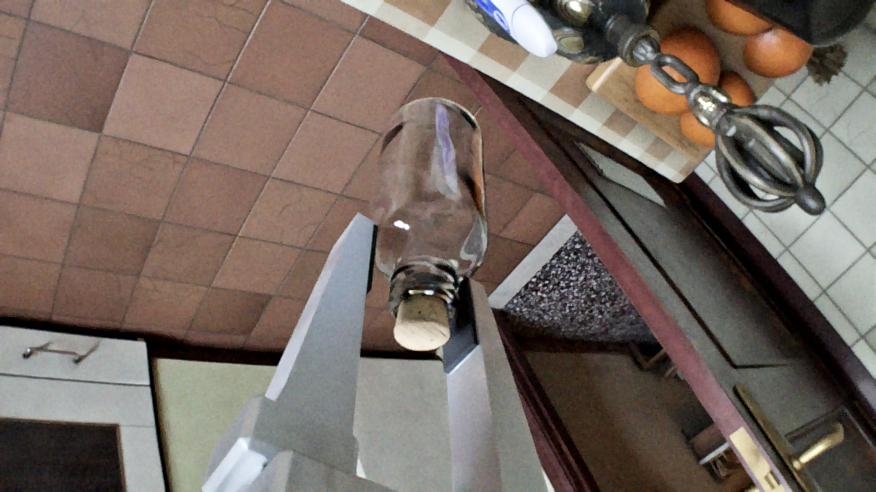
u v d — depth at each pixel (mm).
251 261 1472
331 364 111
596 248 819
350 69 1172
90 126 1011
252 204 1334
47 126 967
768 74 406
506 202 1711
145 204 1202
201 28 972
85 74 932
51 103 939
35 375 1158
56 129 980
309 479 71
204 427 1380
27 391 1117
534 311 2314
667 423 2686
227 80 1075
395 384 1902
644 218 1090
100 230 1197
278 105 1166
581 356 2660
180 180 1199
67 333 1323
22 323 1284
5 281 1171
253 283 1536
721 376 669
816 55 1067
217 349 1678
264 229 1408
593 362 2689
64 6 827
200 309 1527
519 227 1833
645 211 1145
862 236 1169
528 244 1928
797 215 1304
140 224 1236
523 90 372
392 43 1164
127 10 885
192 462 1285
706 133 426
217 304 1540
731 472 2638
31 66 871
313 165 1323
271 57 1077
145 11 902
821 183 1265
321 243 1528
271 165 1274
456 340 162
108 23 886
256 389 1577
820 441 578
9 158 972
